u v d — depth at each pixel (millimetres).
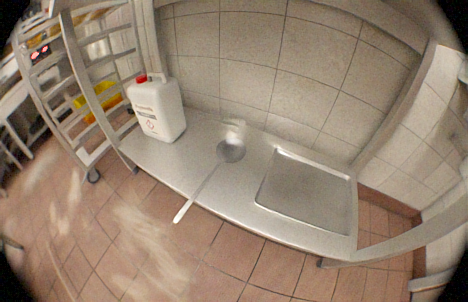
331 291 354
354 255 278
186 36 523
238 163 535
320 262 433
